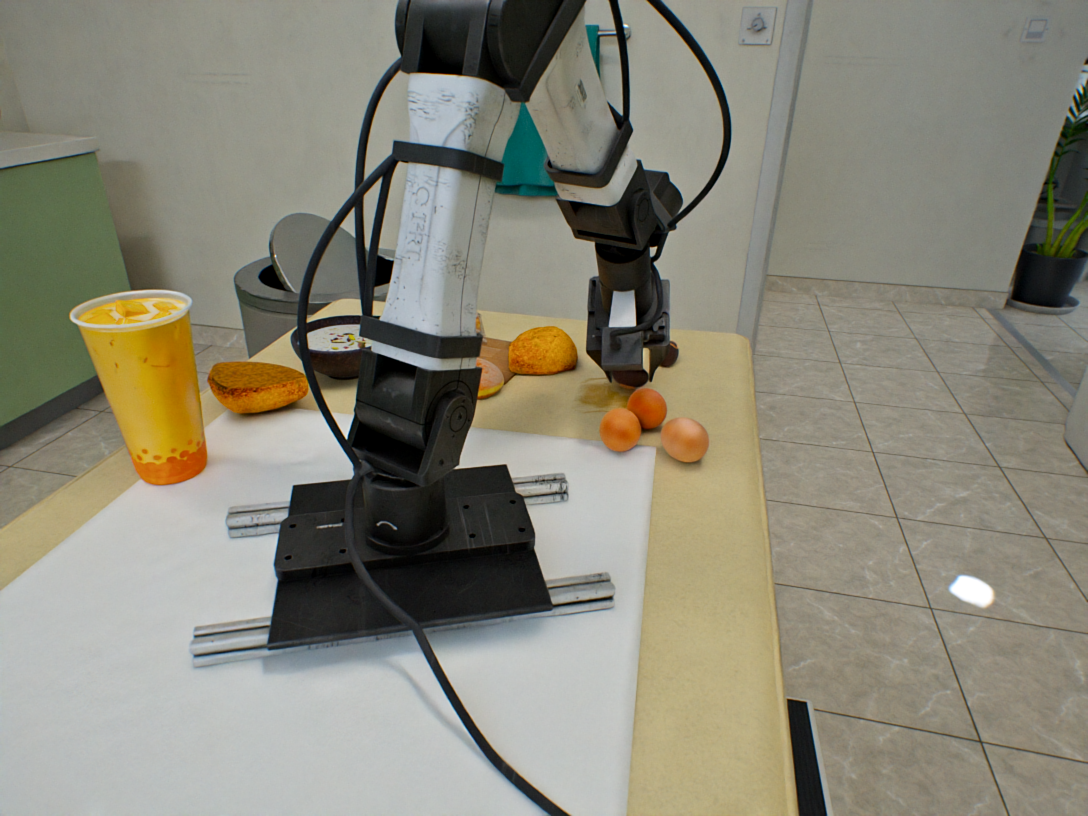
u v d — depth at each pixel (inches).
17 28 94.11
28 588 22.46
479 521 23.37
